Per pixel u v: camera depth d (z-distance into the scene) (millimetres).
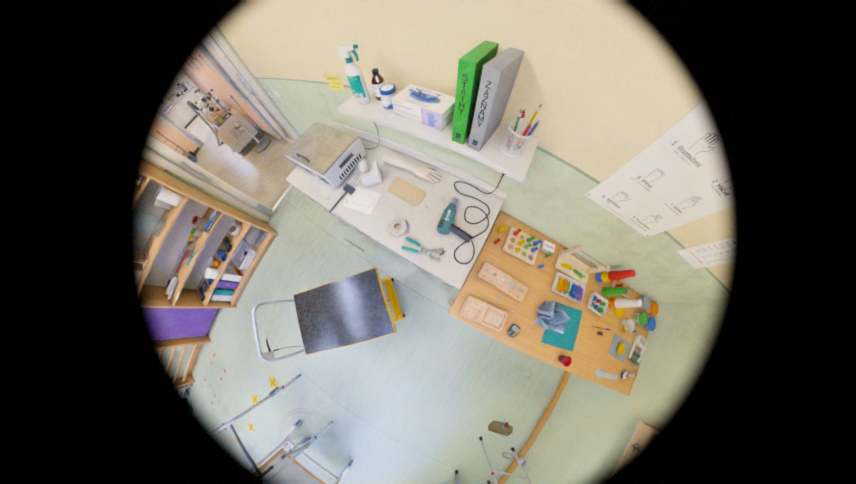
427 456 1150
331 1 385
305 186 1077
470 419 1285
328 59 665
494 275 997
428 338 1565
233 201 1442
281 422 1197
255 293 1681
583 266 1007
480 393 1374
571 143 522
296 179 1101
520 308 963
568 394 1179
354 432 1227
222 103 1930
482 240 936
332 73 749
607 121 384
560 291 975
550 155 618
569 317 846
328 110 1100
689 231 412
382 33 472
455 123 496
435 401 1359
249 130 2329
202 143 2804
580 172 593
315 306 1073
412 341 1556
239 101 1794
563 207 810
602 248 859
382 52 550
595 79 317
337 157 925
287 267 1791
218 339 1457
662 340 708
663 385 546
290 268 1787
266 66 860
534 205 934
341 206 1017
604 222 708
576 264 1013
